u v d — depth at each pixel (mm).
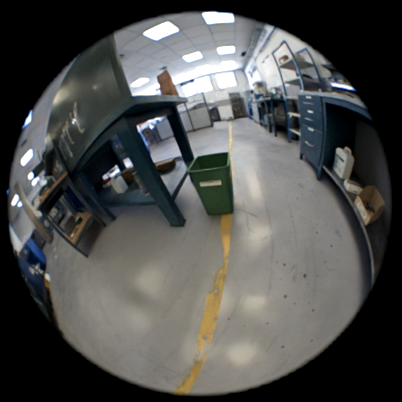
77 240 851
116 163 1425
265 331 274
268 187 978
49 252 1438
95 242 1099
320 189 742
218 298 493
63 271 797
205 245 762
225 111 5068
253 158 1444
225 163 844
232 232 775
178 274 654
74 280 681
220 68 3278
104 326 341
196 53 1655
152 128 4831
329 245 423
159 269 706
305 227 596
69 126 383
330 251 395
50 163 630
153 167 638
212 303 479
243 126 3299
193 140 3159
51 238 1933
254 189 1012
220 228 826
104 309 469
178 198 1232
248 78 3479
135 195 1001
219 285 547
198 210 1021
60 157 645
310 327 152
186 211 1054
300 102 649
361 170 325
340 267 280
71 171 759
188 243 809
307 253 479
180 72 3116
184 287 583
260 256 596
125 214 1327
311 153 840
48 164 584
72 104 252
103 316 415
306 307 265
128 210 1372
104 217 1472
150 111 601
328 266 345
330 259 363
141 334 352
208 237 801
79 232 923
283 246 581
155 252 818
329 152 592
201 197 825
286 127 2052
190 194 1223
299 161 1136
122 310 483
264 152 1509
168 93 695
